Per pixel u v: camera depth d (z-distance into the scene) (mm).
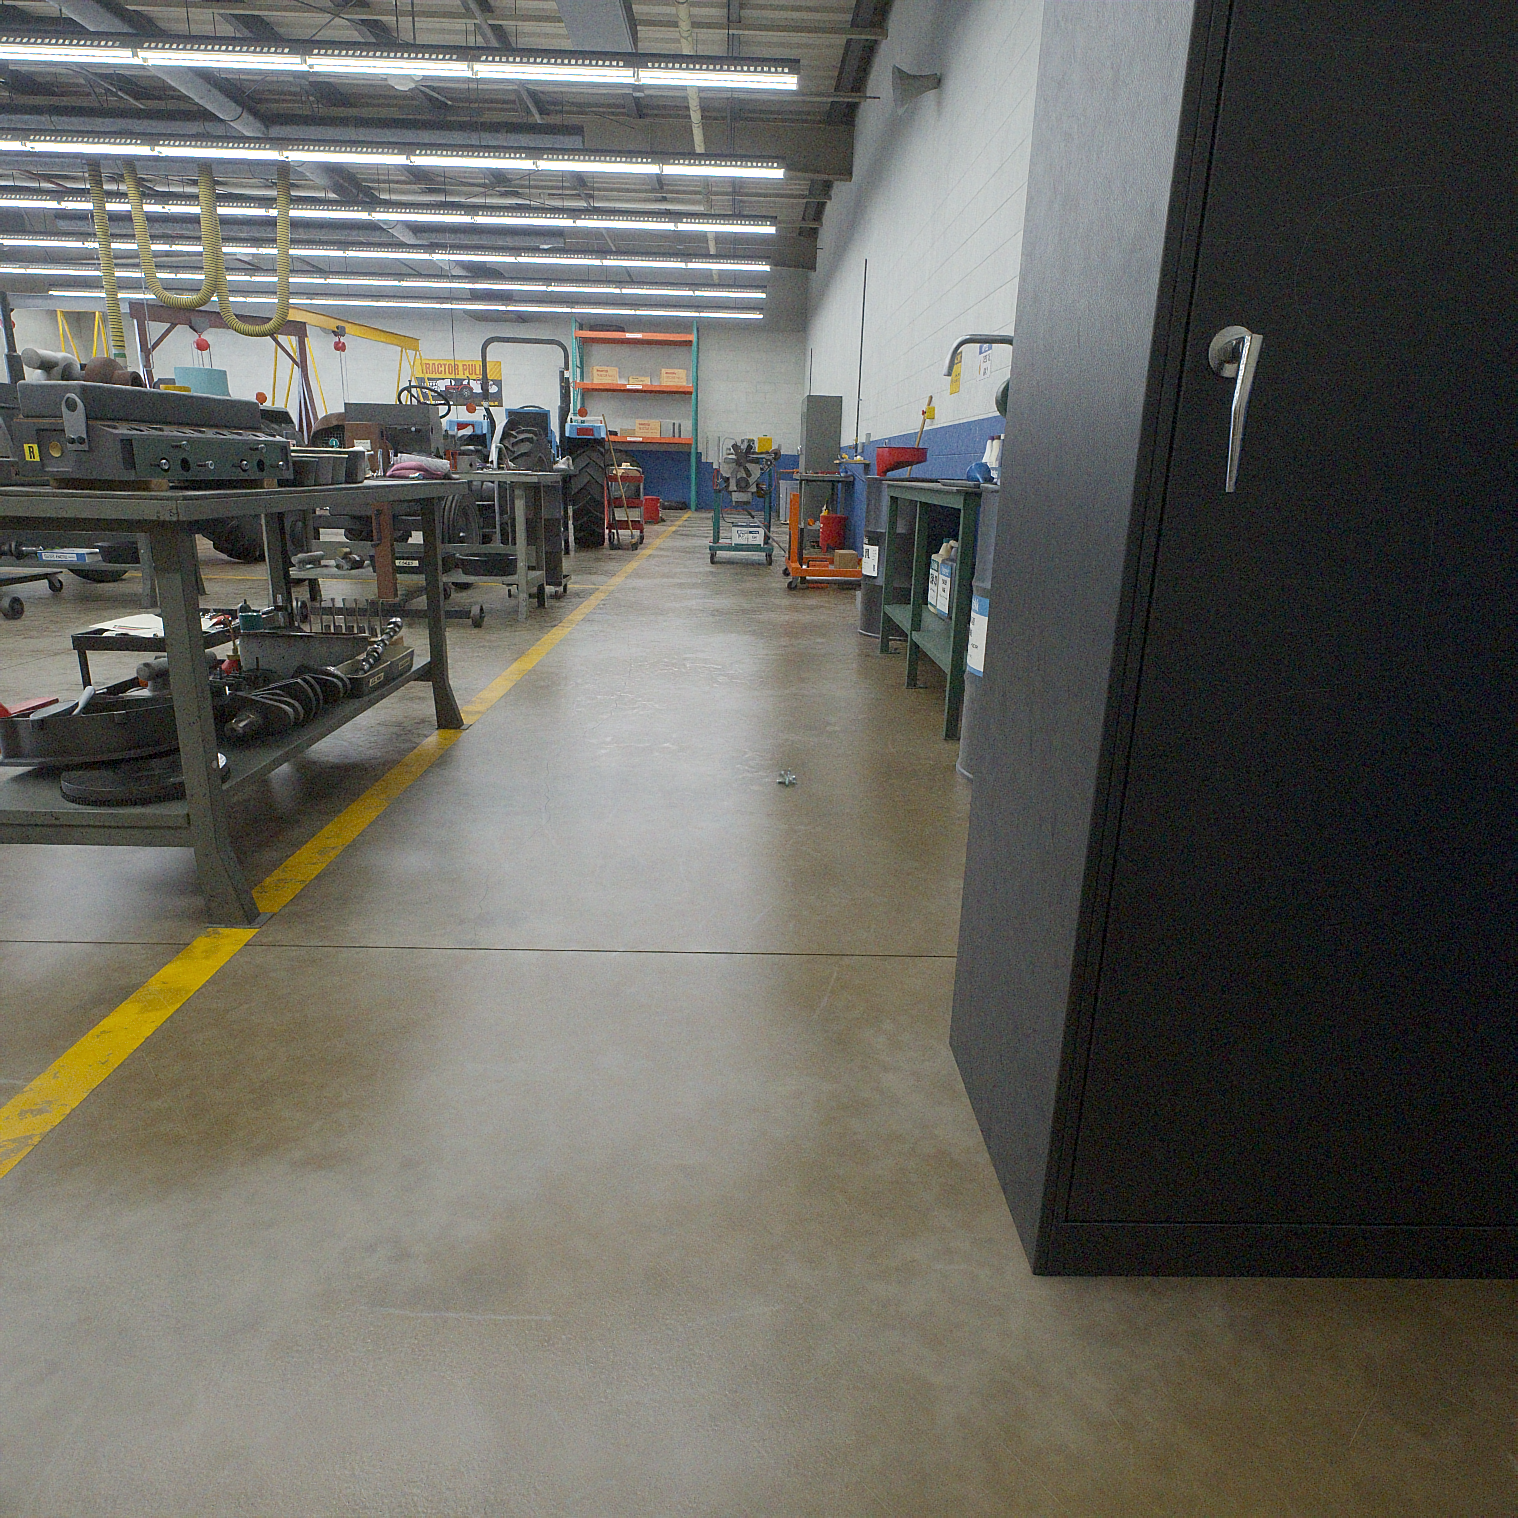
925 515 4197
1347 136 859
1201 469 934
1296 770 1018
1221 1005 1092
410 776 2982
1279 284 890
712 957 1938
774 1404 1016
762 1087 1536
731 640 5480
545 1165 1352
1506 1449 991
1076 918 1064
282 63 7568
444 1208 1269
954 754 3385
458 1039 1639
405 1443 965
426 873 2291
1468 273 891
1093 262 1056
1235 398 870
